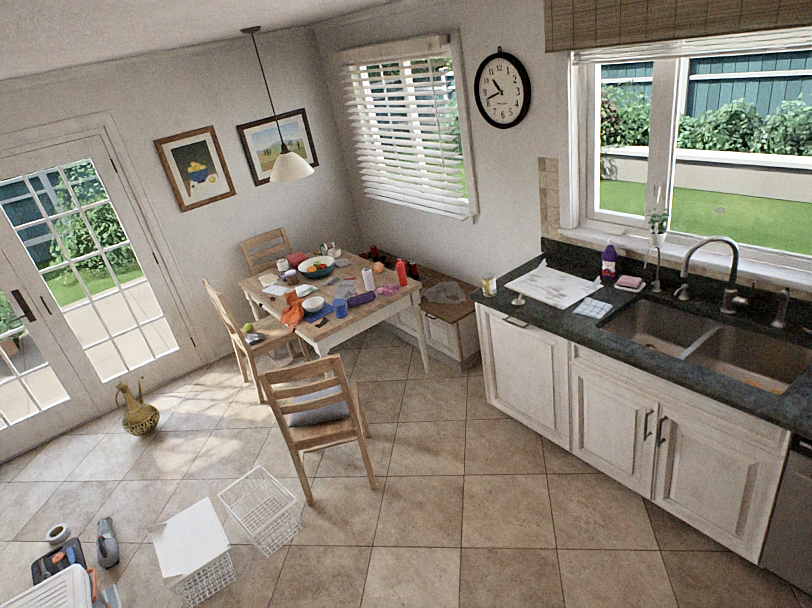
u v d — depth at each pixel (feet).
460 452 10.034
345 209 15.972
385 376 12.671
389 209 14.556
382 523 8.914
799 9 5.667
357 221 16.367
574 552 7.834
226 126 13.143
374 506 9.264
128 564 9.114
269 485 9.708
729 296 7.365
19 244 11.300
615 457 8.236
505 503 8.823
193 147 12.794
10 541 10.107
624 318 8.334
